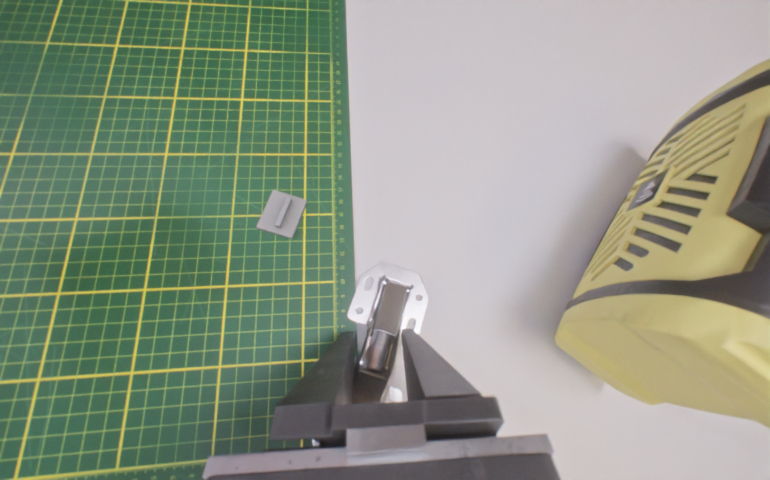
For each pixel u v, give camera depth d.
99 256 0.210
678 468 0.210
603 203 0.265
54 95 0.240
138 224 0.218
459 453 0.093
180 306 0.206
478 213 0.250
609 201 0.266
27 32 0.254
